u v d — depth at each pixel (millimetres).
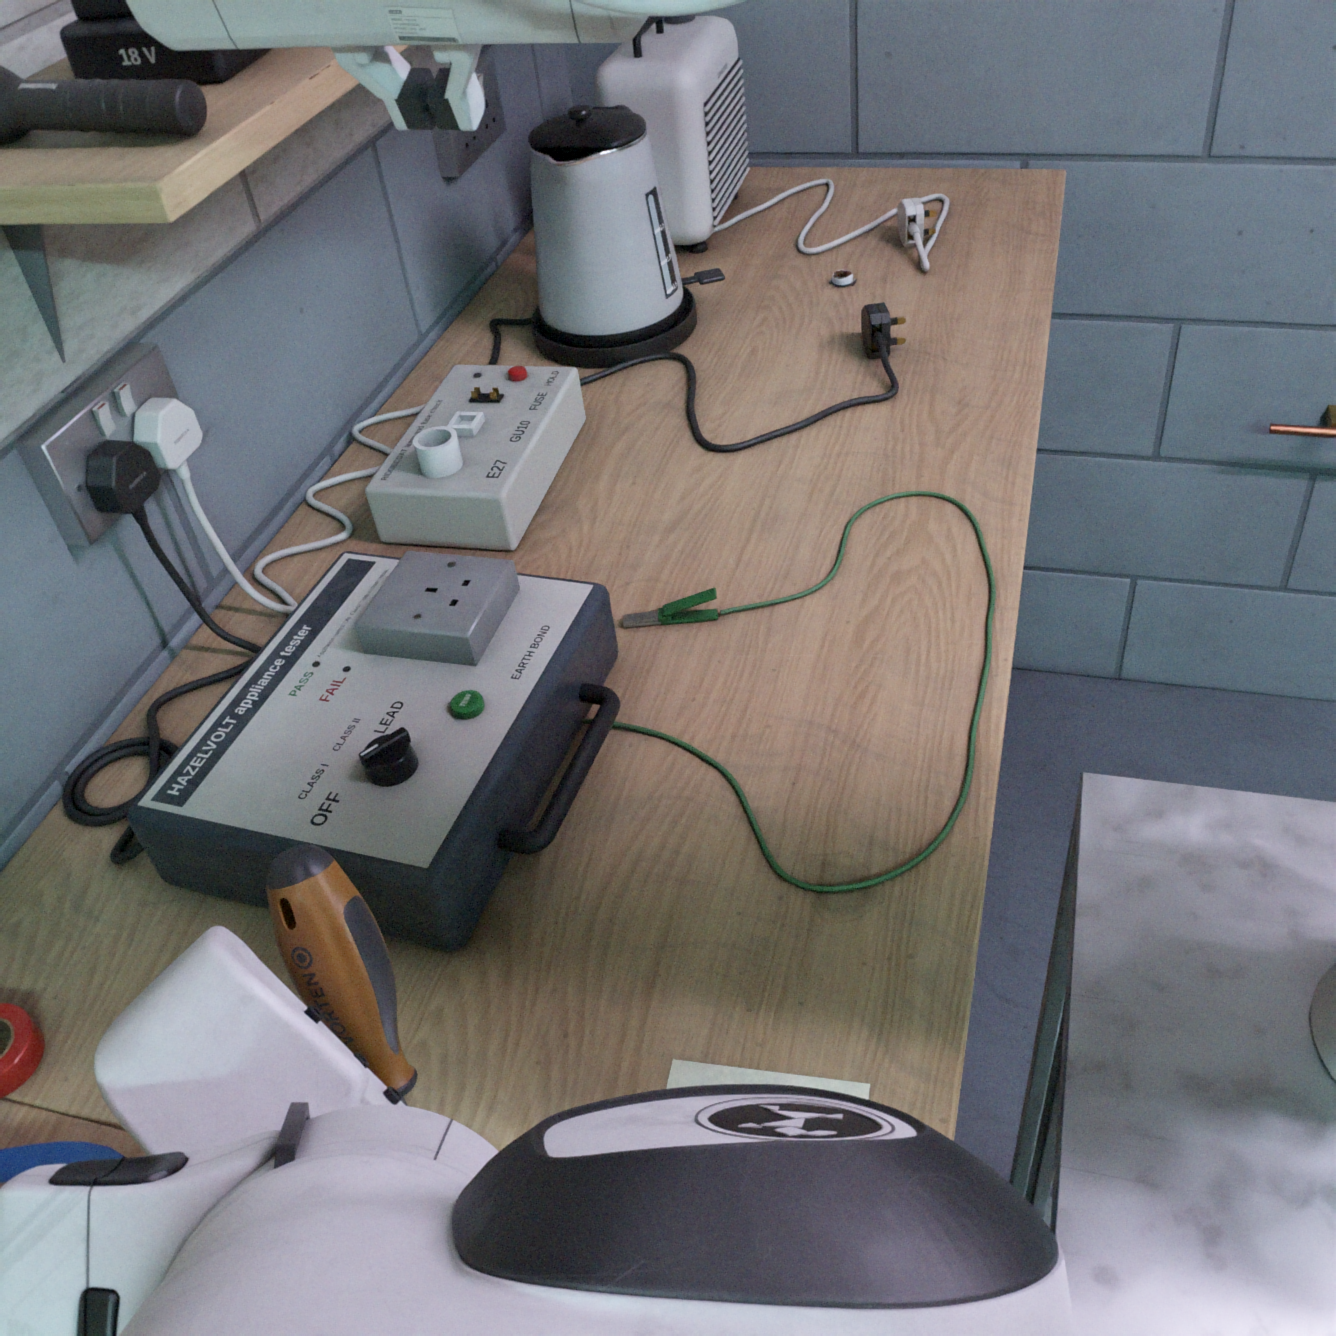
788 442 1170
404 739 785
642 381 1284
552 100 1677
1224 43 1479
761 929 765
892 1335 189
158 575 1020
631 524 1097
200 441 976
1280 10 1436
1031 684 2184
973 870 781
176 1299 198
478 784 776
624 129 1210
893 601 983
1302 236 1599
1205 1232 681
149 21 458
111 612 971
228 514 1101
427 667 864
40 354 871
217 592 1098
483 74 1423
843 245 1481
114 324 938
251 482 1128
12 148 707
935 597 982
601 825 841
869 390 1226
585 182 1206
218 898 827
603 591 914
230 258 1068
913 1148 216
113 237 926
